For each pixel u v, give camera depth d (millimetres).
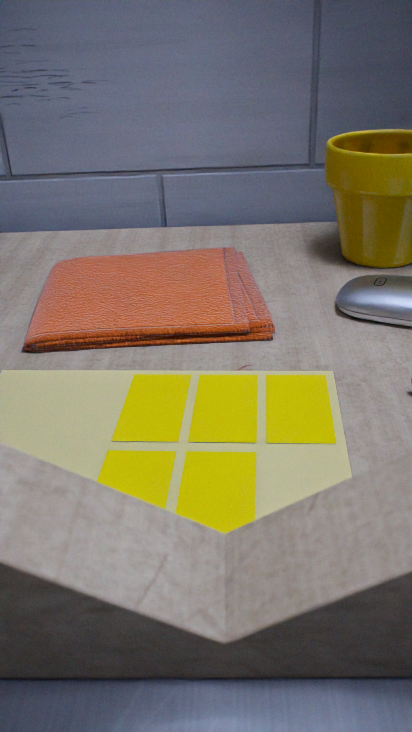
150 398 379
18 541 147
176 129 641
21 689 159
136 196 675
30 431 356
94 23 597
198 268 538
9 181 671
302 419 354
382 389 379
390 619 147
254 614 153
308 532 164
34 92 628
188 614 153
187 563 166
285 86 619
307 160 653
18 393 391
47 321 459
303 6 586
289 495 301
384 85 617
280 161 654
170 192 672
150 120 638
